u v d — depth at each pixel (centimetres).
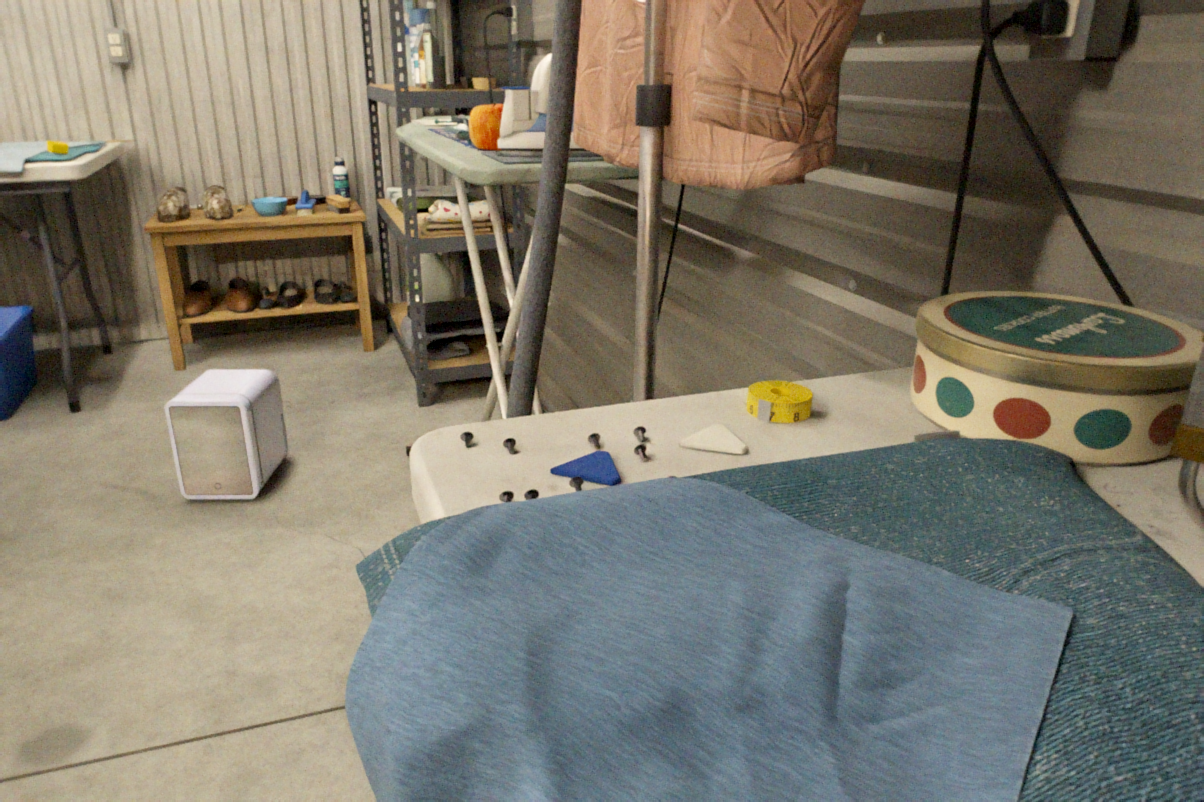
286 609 165.0
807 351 122.0
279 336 329.6
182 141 304.3
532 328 83.8
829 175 113.9
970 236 90.0
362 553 183.8
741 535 44.1
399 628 38.4
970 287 90.9
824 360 118.3
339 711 139.0
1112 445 55.9
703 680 34.5
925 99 93.7
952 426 61.2
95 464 224.0
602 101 99.5
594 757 31.9
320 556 182.8
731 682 34.5
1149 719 32.0
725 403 67.1
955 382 60.3
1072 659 35.3
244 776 126.0
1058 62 77.1
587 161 121.1
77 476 217.4
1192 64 65.7
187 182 309.5
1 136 284.9
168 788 123.7
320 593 170.0
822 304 117.1
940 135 92.2
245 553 183.7
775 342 130.0
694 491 46.5
